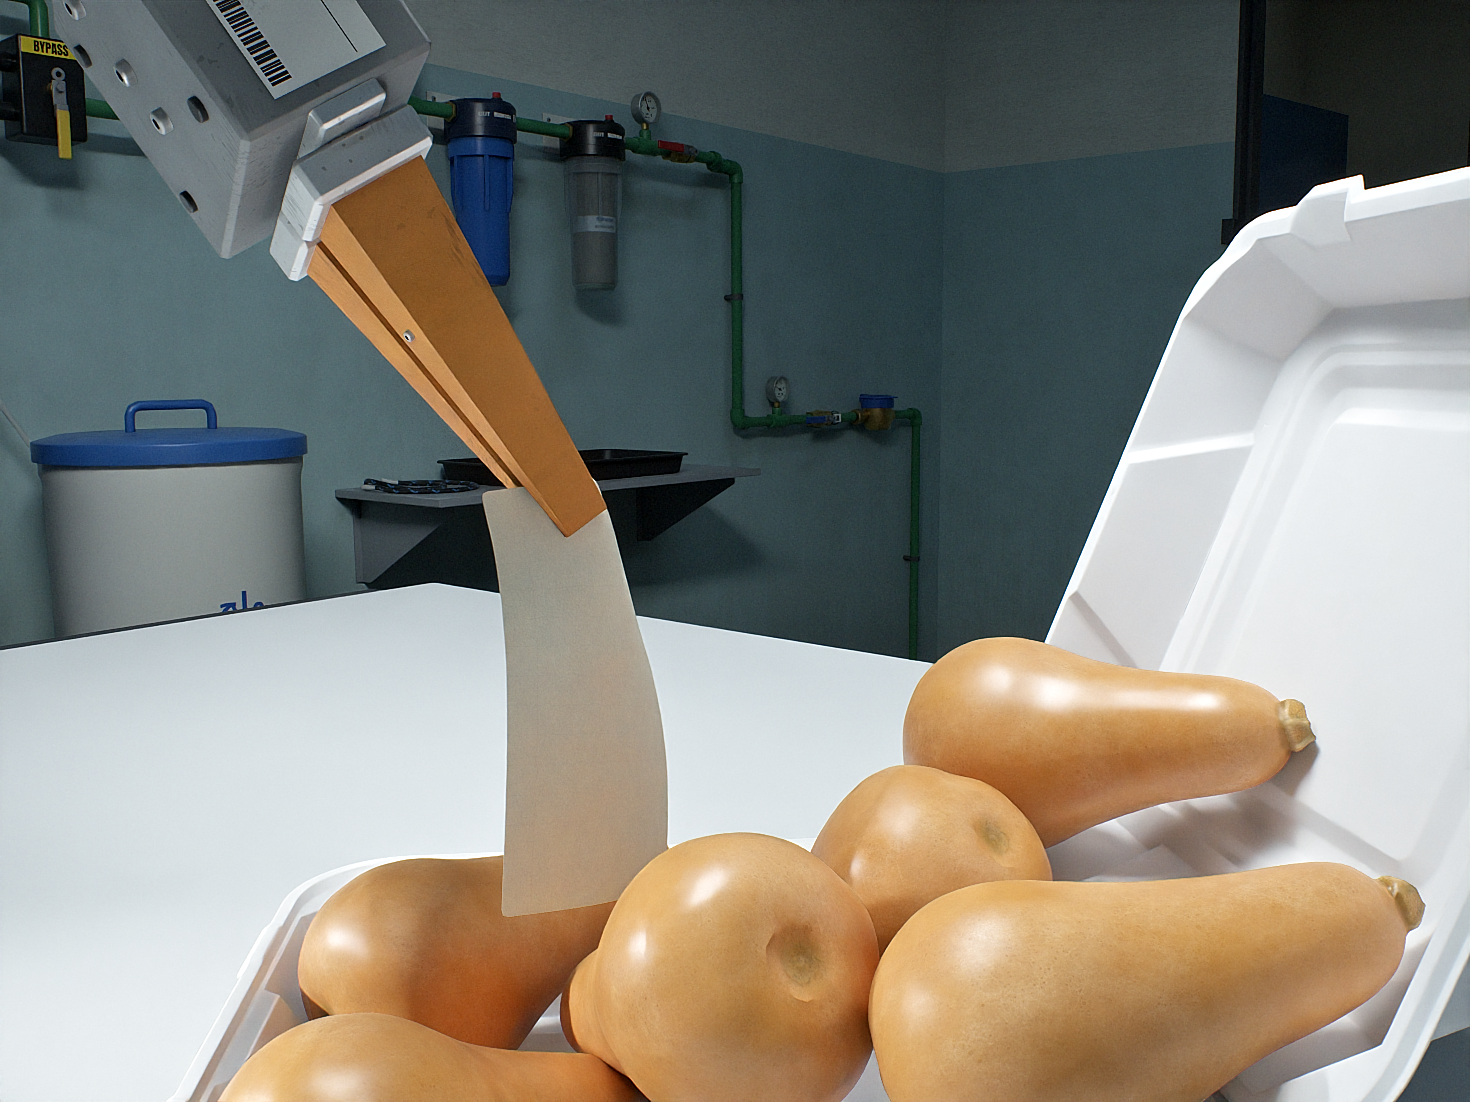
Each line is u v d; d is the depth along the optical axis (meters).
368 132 0.310
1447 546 0.323
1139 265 3.352
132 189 1.946
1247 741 0.343
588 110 2.638
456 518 2.473
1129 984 0.255
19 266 1.832
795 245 3.196
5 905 0.508
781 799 0.636
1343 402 0.398
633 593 2.863
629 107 2.725
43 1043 0.402
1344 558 0.363
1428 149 5.767
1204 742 0.348
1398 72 5.809
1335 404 0.402
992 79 3.560
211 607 1.695
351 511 2.294
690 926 0.275
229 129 0.290
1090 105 3.387
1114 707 0.365
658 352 2.858
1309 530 0.384
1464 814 0.291
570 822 0.339
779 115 3.106
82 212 1.892
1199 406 0.439
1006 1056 0.246
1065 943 0.258
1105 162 3.379
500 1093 0.280
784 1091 0.270
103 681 0.884
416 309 0.321
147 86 0.316
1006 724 0.377
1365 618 0.345
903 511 3.677
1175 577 0.436
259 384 2.136
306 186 0.303
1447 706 0.304
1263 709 0.346
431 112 2.237
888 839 0.333
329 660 0.948
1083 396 3.494
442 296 0.324
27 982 0.443
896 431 3.614
